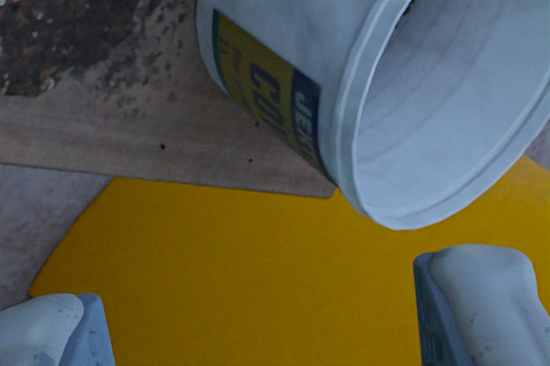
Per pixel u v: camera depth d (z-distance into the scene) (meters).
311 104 0.475
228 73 0.522
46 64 0.477
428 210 0.554
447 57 0.605
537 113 0.578
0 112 0.475
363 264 1.359
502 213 1.428
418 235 1.383
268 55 0.488
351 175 0.475
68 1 0.464
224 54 0.515
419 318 0.137
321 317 1.327
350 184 0.483
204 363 1.352
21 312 0.133
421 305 0.131
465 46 0.601
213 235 1.425
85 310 0.134
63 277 1.485
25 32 0.459
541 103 0.578
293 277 1.365
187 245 1.429
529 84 0.581
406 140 0.588
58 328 0.129
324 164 0.499
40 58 0.474
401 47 0.618
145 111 0.537
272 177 0.637
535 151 2.388
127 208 1.484
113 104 0.520
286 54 0.479
